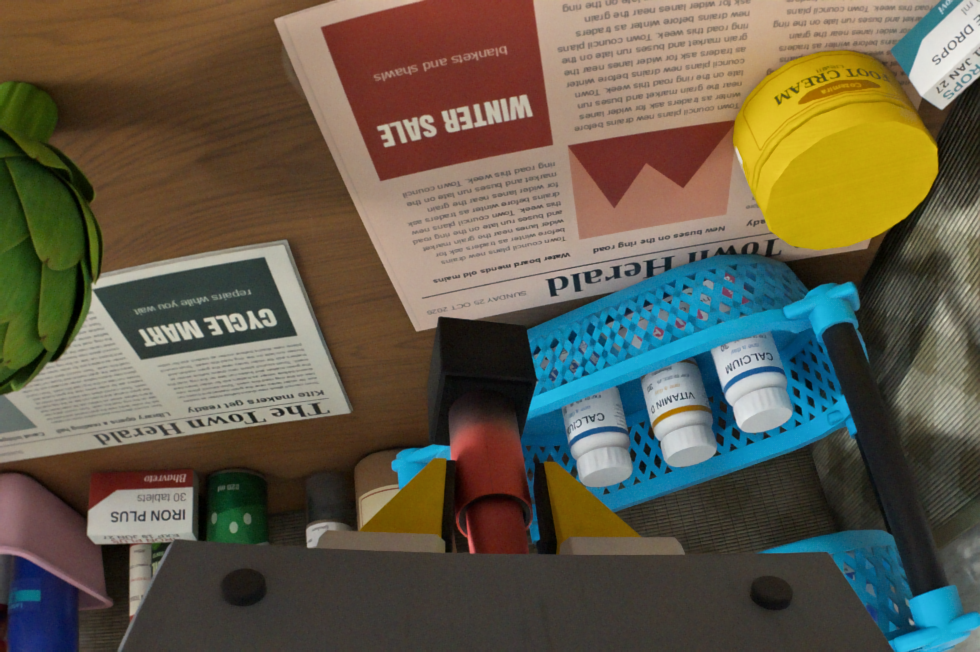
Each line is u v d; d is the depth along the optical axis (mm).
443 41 273
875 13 299
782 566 108
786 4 289
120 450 487
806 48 314
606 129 338
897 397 557
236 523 532
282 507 643
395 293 414
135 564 569
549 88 309
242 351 420
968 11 282
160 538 513
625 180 373
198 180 299
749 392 488
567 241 407
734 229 428
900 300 529
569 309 469
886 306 551
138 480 516
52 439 442
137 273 334
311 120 291
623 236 413
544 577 98
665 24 289
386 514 128
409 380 501
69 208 196
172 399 444
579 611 93
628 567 103
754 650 90
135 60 231
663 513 704
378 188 337
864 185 331
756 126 326
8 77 214
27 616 473
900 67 332
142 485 516
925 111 366
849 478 664
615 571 102
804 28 303
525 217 381
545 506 146
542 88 308
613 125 337
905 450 556
